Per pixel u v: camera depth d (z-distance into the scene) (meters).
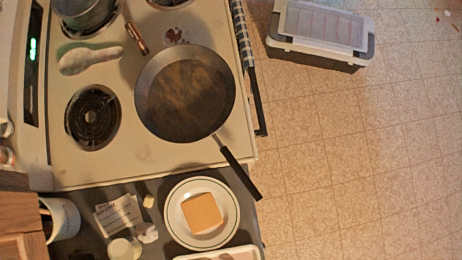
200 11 0.952
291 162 1.798
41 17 0.874
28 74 0.788
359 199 1.767
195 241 0.830
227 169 0.878
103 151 0.881
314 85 1.870
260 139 1.816
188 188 0.853
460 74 1.906
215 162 0.880
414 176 1.790
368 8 1.965
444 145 1.823
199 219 0.846
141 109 0.859
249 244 0.826
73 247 0.833
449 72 1.905
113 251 0.768
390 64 1.902
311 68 1.886
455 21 1.977
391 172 1.793
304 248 1.722
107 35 0.938
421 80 1.890
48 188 0.826
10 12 0.201
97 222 0.847
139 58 0.926
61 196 0.857
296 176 1.786
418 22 1.961
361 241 1.728
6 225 0.308
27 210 0.367
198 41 0.935
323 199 1.766
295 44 1.604
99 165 0.874
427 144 1.822
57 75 0.917
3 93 0.192
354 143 1.818
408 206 1.760
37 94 0.836
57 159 0.874
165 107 0.887
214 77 0.902
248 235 0.850
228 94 0.884
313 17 1.674
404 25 1.952
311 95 1.860
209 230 0.845
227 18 0.949
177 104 0.889
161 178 0.871
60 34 0.940
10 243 0.316
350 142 1.819
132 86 0.912
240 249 0.826
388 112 1.851
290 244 1.725
